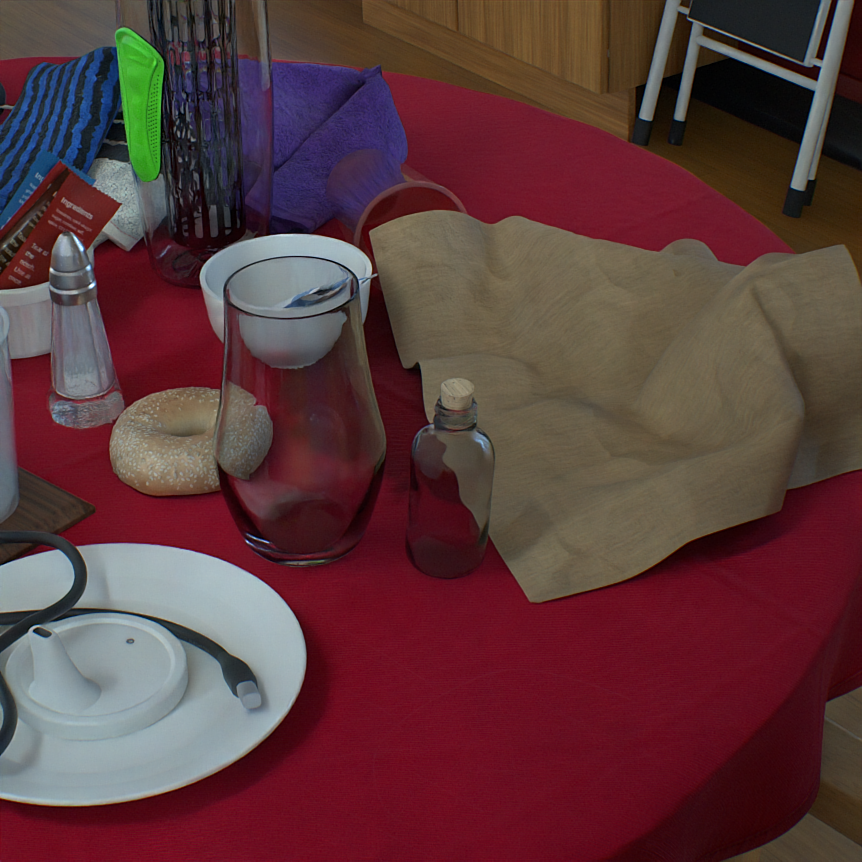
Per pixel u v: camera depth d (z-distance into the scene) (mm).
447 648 899
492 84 3541
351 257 1153
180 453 1015
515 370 1098
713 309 1052
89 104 1307
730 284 1059
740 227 1266
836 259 1029
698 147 3244
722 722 837
